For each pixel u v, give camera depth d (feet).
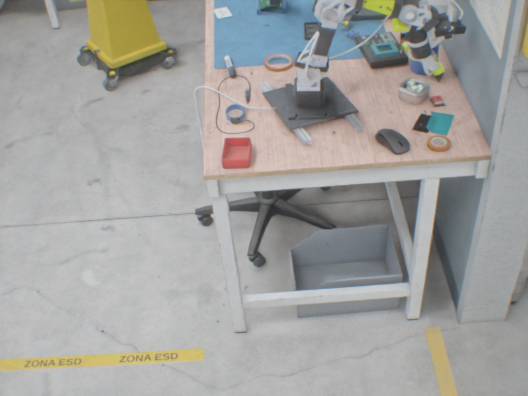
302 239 9.276
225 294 8.692
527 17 5.322
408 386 7.580
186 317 8.472
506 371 7.617
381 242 8.671
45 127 11.454
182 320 8.443
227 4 8.793
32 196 10.242
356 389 7.602
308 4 8.659
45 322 8.541
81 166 10.663
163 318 8.482
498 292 7.735
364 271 8.785
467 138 6.606
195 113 11.441
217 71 7.700
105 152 10.868
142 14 11.736
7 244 9.558
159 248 9.326
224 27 8.376
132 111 11.603
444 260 8.639
